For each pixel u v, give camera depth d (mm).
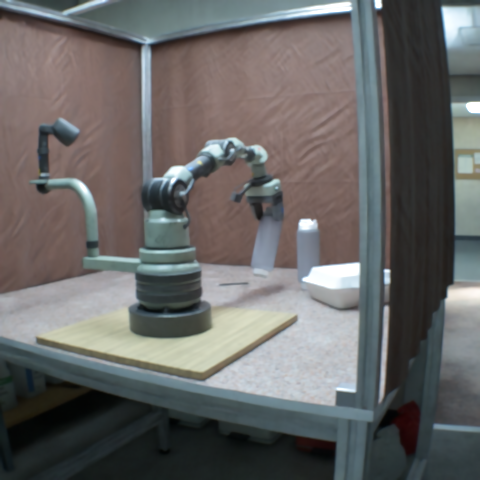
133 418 2625
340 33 1735
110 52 1952
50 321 1220
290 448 2276
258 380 841
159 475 2048
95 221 1155
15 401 2181
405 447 2101
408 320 794
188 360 900
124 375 910
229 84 1971
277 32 1850
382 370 854
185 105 2076
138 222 2151
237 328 1098
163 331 1033
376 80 650
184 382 847
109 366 925
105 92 1942
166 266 1048
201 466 2132
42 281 1710
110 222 2014
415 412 2130
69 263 1812
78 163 1845
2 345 1103
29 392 2304
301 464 2121
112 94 1986
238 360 943
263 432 2327
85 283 1713
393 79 713
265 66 1883
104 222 1974
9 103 1530
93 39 1861
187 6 2688
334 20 1741
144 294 1058
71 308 1358
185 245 1082
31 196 1653
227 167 2015
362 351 697
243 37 1915
